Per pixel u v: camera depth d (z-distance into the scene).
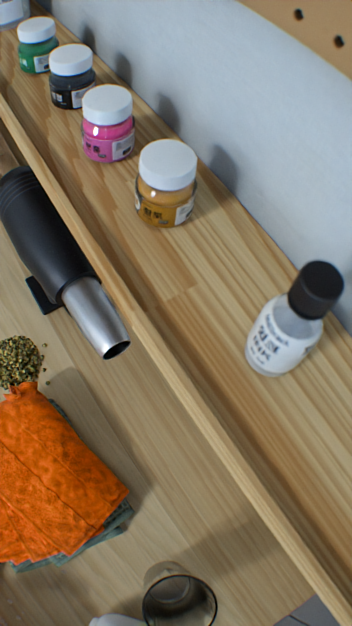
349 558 0.217
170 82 0.319
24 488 0.443
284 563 0.479
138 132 0.350
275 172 0.271
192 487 0.517
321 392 0.263
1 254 0.640
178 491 0.514
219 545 0.486
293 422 0.253
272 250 0.307
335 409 0.259
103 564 0.465
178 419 0.555
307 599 0.457
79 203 0.312
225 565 0.475
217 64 0.261
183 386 0.248
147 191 0.281
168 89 0.327
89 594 0.445
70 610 0.433
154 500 0.506
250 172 0.295
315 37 0.165
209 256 0.300
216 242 0.305
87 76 0.335
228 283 0.292
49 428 0.478
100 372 0.574
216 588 0.461
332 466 0.242
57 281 0.420
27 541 0.432
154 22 0.290
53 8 0.433
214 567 0.473
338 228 0.246
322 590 0.206
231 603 0.452
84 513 0.446
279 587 0.464
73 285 0.423
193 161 0.268
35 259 0.430
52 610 0.431
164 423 0.551
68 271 0.419
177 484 0.517
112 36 0.356
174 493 0.512
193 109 0.313
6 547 0.430
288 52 0.205
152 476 0.520
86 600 0.442
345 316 0.279
